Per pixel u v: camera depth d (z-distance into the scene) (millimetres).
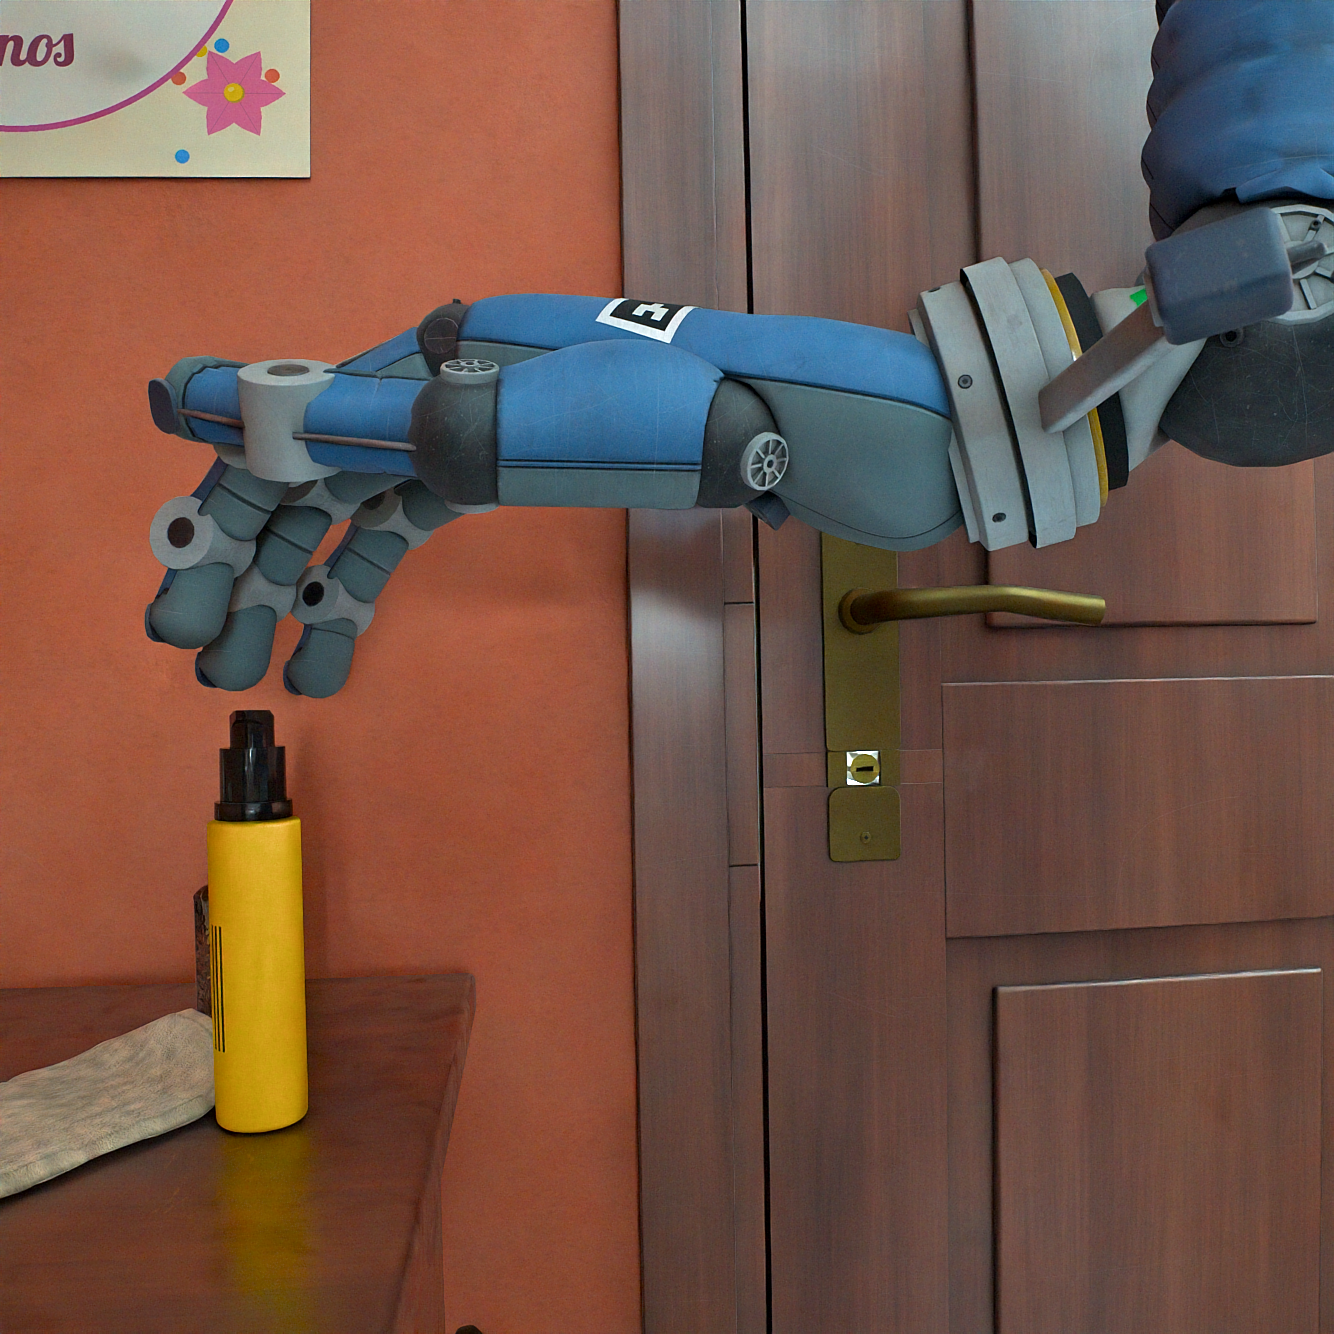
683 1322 603
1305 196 310
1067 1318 642
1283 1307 656
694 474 329
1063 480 326
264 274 595
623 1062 612
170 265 590
